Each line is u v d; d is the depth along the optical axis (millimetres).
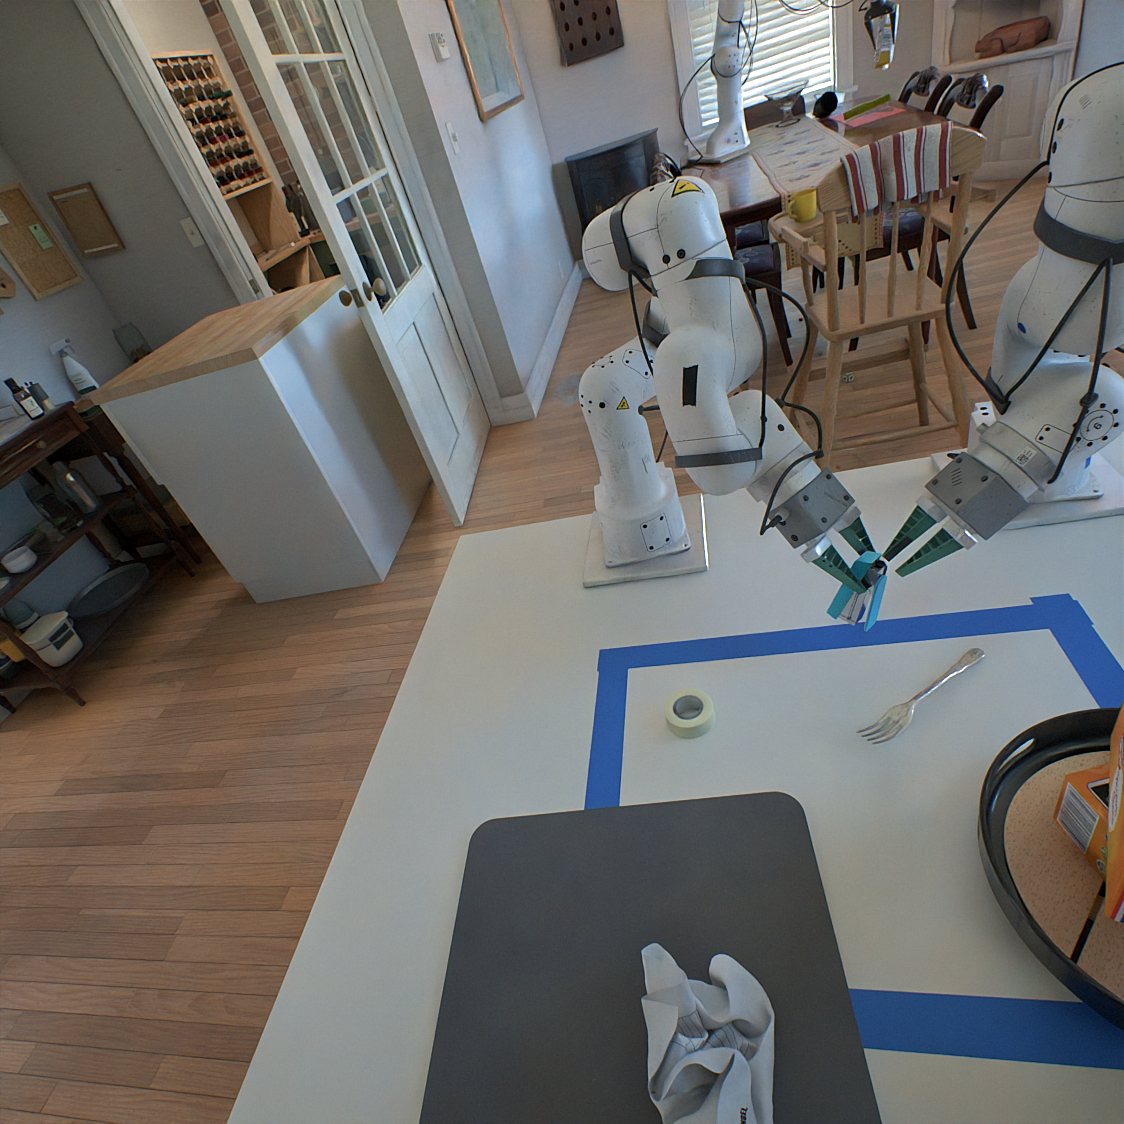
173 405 2129
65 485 2577
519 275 3424
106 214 2954
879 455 2220
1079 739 585
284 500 2318
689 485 2413
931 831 579
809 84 4155
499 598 1023
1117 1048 441
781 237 1846
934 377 2498
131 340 3345
